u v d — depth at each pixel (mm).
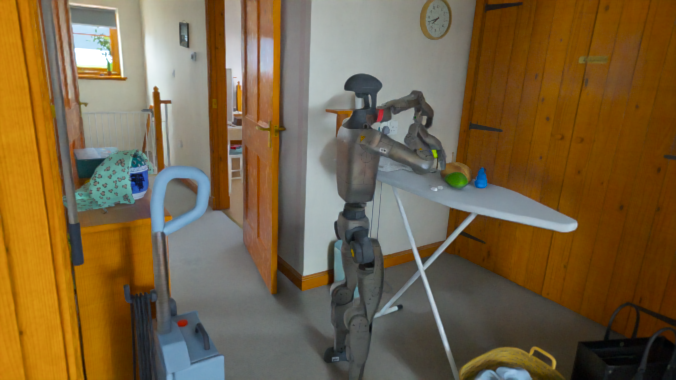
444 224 3233
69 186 992
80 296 1139
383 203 2821
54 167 592
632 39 2119
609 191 2276
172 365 935
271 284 2503
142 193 1339
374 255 1585
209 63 3634
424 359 2029
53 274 606
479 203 1547
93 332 1181
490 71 2805
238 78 7025
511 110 2706
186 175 937
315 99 2338
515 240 2780
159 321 988
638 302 2218
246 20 2740
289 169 2600
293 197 2594
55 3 2600
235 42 6856
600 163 2298
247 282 2669
